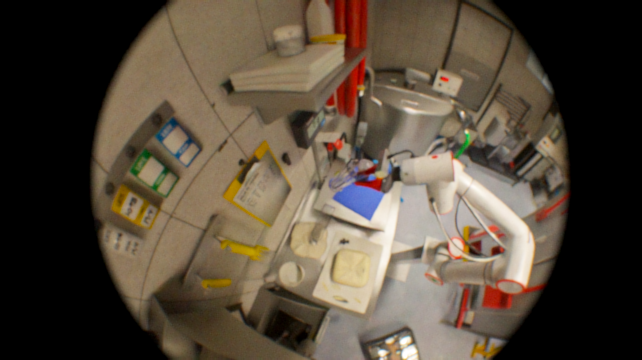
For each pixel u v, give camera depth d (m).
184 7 0.077
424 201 1.823
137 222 0.128
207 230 0.318
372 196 0.879
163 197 0.194
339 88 0.637
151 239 0.165
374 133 1.662
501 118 1.378
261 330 0.568
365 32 0.603
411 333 0.917
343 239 0.797
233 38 0.220
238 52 0.252
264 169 0.492
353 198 0.881
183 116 0.200
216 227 0.318
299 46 0.233
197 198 0.278
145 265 0.140
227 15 0.169
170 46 0.109
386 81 1.528
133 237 0.116
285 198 0.690
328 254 0.782
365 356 0.913
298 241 0.764
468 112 1.916
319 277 0.716
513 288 0.168
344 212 0.841
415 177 0.355
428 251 0.745
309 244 0.753
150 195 0.165
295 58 0.225
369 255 0.763
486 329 0.448
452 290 1.168
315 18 0.328
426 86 1.524
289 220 0.829
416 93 1.364
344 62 0.316
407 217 1.730
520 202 1.542
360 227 0.873
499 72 1.062
